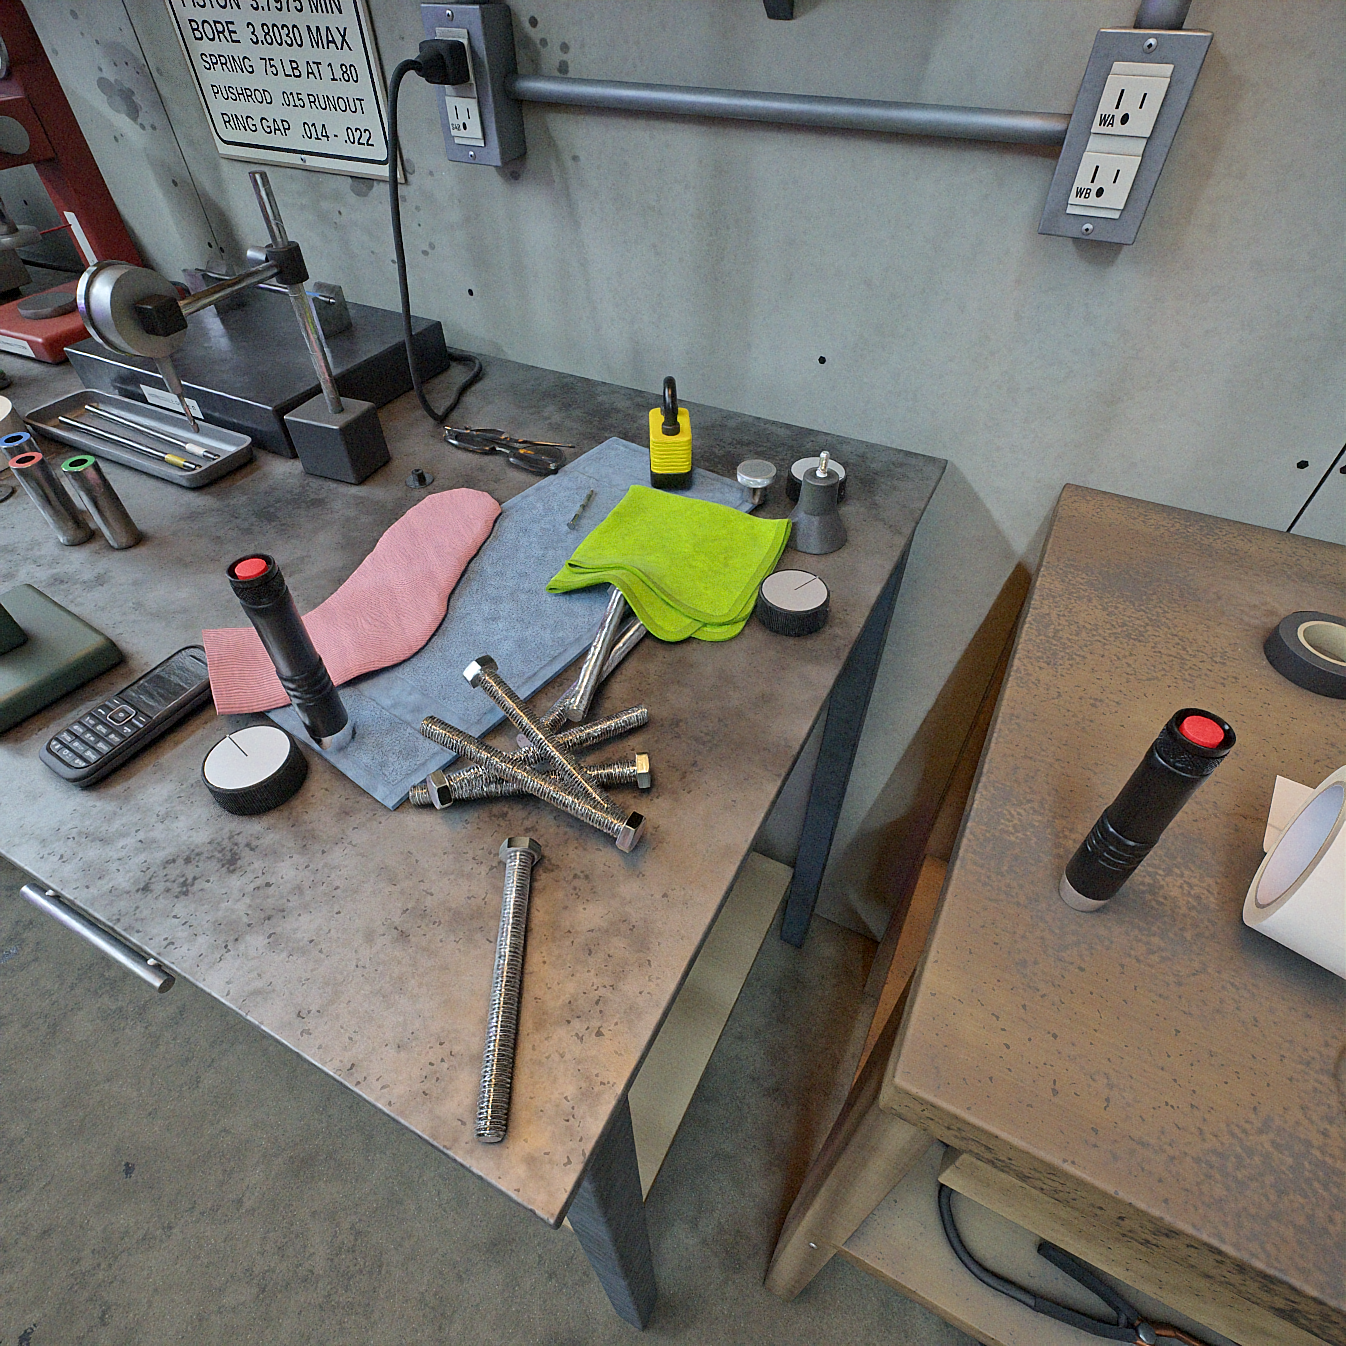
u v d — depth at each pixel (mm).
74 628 504
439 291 856
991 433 672
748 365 739
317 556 596
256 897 388
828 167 600
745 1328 951
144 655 517
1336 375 536
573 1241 1015
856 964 1280
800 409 742
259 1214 1039
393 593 541
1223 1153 305
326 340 773
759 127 605
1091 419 627
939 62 529
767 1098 1136
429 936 373
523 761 422
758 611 534
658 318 751
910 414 695
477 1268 995
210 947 369
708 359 754
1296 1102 318
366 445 665
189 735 466
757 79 585
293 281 569
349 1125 1114
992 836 411
